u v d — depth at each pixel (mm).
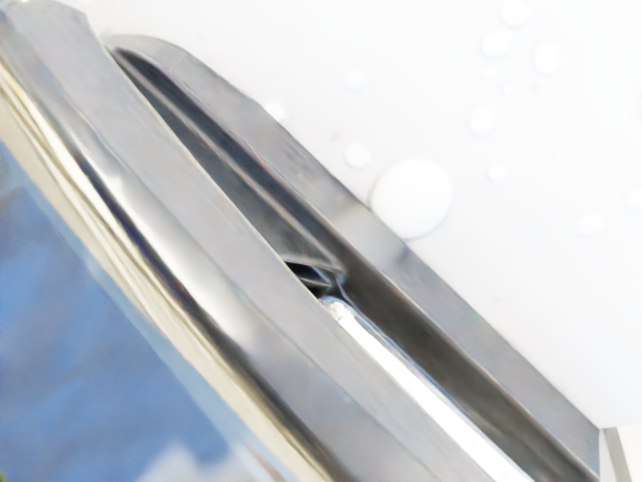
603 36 222
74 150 189
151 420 186
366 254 222
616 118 225
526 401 226
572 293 234
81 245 186
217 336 185
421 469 194
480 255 235
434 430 202
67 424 189
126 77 208
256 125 225
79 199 187
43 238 188
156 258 186
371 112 230
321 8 227
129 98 205
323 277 222
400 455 193
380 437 192
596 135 226
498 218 232
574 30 222
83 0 231
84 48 205
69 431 189
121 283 185
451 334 224
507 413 225
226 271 193
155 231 189
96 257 186
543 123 227
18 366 190
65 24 206
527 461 226
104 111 198
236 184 217
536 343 237
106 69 206
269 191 220
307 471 183
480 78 226
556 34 223
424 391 224
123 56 217
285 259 212
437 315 224
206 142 219
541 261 233
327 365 194
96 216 186
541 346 237
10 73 191
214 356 184
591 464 227
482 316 235
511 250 234
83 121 193
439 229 234
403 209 234
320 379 192
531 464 226
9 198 189
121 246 186
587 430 234
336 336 201
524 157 229
